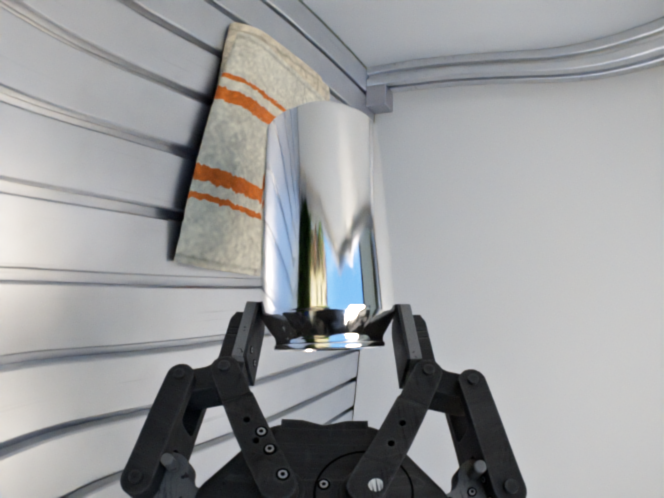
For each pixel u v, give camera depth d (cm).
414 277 54.0
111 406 21.7
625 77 38.0
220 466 31.2
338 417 53.5
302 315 14.4
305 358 44.1
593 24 34.9
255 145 31.3
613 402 36.4
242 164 30.0
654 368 34.5
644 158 36.4
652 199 35.8
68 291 19.3
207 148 27.6
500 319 46.6
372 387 56.0
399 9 39.3
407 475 9.8
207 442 31.1
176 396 12.2
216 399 13.7
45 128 17.0
